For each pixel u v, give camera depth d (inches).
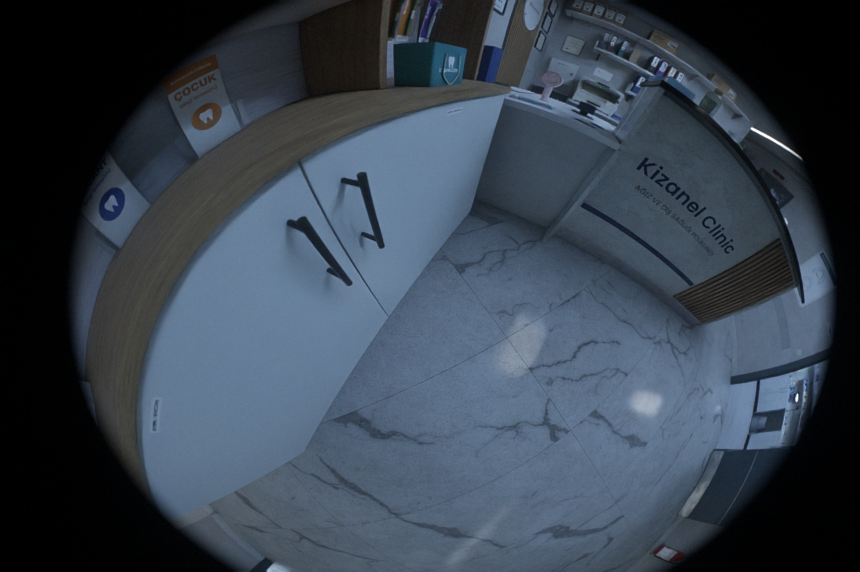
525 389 31.39
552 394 31.32
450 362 32.15
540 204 40.86
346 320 18.19
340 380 23.79
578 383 32.42
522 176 36.37
